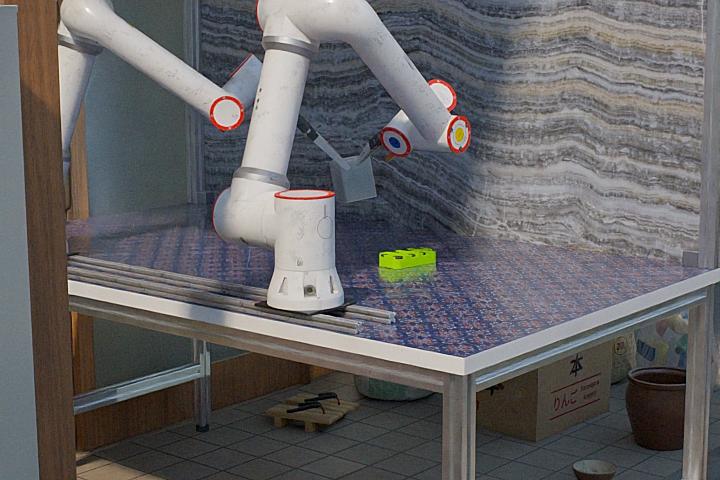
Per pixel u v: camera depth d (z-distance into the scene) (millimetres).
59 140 2062
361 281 2907
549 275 2959
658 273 2973
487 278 2931
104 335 4023
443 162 3506
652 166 3119
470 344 2358
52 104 2045
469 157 3451
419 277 2946
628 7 3103
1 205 1786
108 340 4037
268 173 2609
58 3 3811
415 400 4517
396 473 3809
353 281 2907
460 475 2319
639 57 3102
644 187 3139
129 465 3887
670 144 3081
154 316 2786
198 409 4180
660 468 3833
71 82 3161
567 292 2782
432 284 2871
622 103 3147
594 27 3167
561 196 3289
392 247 3316
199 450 4017
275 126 2620
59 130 2060
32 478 1957
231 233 2626
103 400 3863
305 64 2651
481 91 3399
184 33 4012
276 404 4481
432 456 3952
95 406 3835
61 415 2121
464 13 3400
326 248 2528
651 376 4120
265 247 2597
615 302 2685
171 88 3073
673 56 3047
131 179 4040
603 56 3162
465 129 2836
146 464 3895
